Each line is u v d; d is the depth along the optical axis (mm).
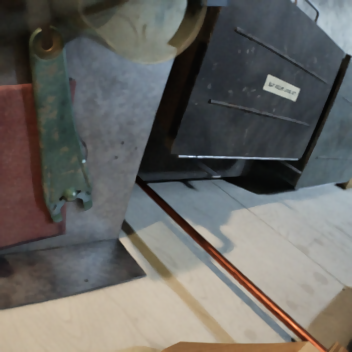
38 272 462
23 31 323
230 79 580
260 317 539
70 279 476
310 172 1096
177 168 878
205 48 506
